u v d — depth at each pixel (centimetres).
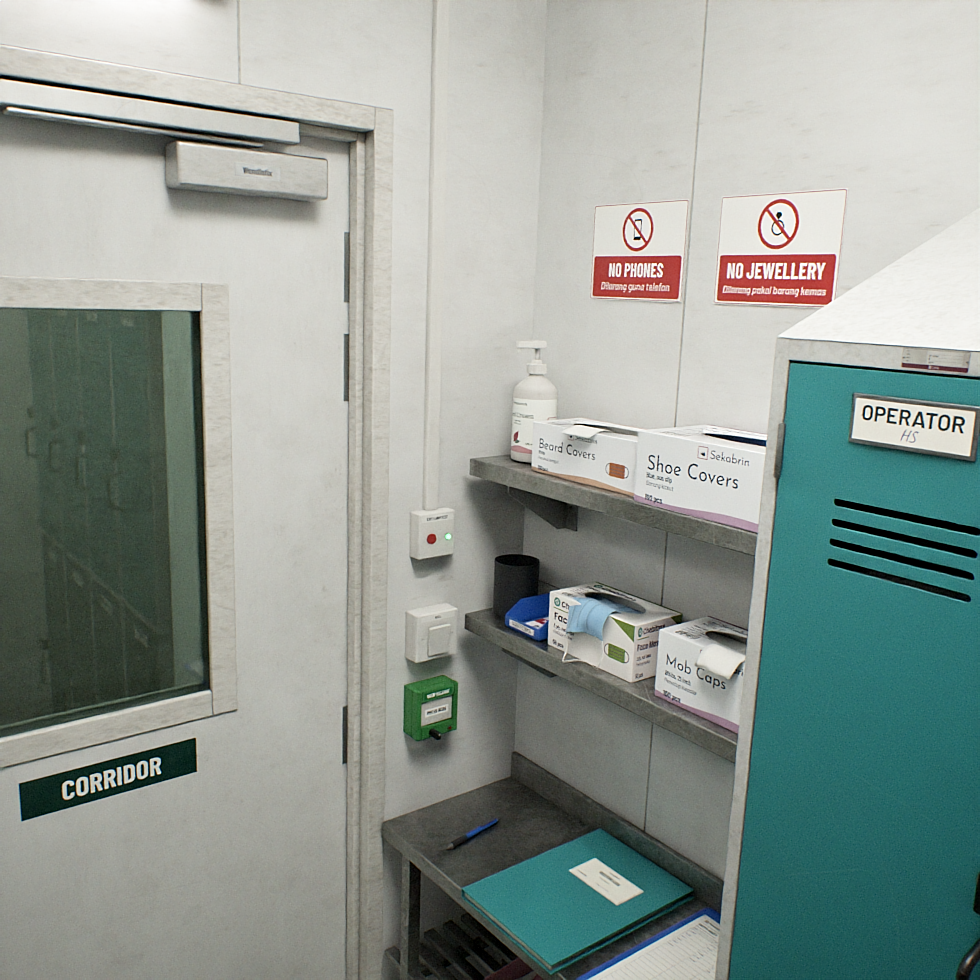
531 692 182.2
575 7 155.1
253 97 132.6
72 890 144.0
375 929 174.5
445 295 158.7
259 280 144.2
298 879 169.1
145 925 152.5
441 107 150.0
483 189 159.4
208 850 157.0
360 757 168.8
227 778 156.7
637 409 153.0
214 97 129.4
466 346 163.2
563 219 162.3
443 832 166.9
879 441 79.0
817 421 83.7
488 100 156.7
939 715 77.4
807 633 86.6
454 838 165.2
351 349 154.3
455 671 175.3
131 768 146.0
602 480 141.3
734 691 125.5
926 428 75.7
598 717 167.8
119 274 131.7
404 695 168.5
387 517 159.3
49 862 141.1
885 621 80.4
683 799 153.5
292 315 148.5
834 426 82.4
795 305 127.9
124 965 151.6
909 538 95.3
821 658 85.7
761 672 91.2
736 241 134.4
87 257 128.8
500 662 181.8
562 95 159.5
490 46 155.1
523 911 143.9
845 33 118.7
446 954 174.6
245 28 130.6
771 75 127.6
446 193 155.1
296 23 134.8
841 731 84.8
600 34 151.4
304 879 169.9
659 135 143.9
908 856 80.9
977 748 75.2
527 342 157.3
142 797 148.2
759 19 128.2
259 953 167.0
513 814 173.5
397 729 169.5
